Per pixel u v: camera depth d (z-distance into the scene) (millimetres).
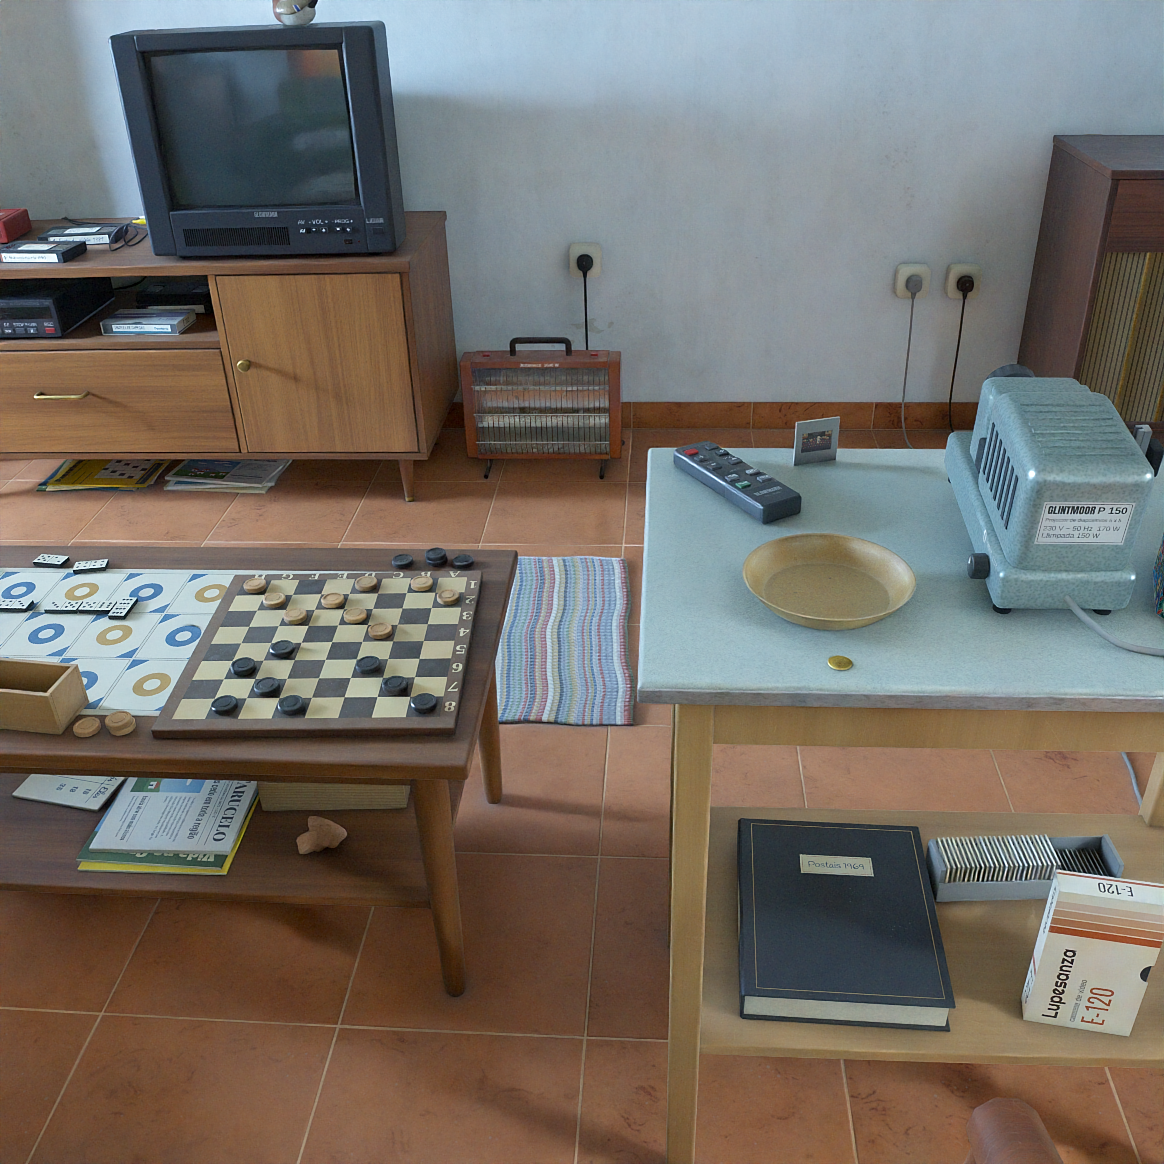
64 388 2694
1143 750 936
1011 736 938
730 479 1147
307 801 1629
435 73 2757
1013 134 2731
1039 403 943
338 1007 1539
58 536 2747
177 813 1617
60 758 1318
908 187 2814
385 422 2681
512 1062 1458
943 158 2773
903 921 1259
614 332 3065
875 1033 1182
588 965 1590
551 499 2836
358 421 2684
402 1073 1449
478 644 1485
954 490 1077
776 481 1145
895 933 1245
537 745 2011
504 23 2688
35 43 2782
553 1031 1497
